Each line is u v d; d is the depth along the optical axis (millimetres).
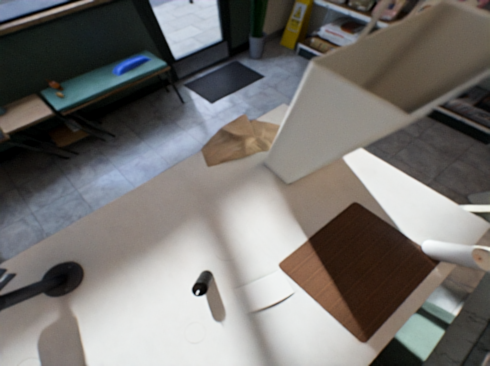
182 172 374
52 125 1430
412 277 285
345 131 136
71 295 287
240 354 253
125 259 307
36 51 1022
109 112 1623
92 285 292
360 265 294
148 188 360
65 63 1145
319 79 119
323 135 159
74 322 273
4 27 866
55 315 277
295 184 357
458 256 252
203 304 279
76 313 277
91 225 332
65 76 1203
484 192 1176
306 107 148
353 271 290
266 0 1392
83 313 277
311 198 345
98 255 311
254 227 325
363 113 113
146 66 1206
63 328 270
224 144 395
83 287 292
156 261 305
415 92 202
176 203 346
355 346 254
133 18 1152
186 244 315
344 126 133
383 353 766
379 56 174
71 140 1322
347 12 1339
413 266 291
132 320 272
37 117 1045
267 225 326
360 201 340
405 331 789
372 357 249
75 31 1046
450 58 163
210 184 361
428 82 188
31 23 900
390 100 229
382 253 300
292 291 281
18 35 933
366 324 262
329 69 140
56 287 287
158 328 268
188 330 266
